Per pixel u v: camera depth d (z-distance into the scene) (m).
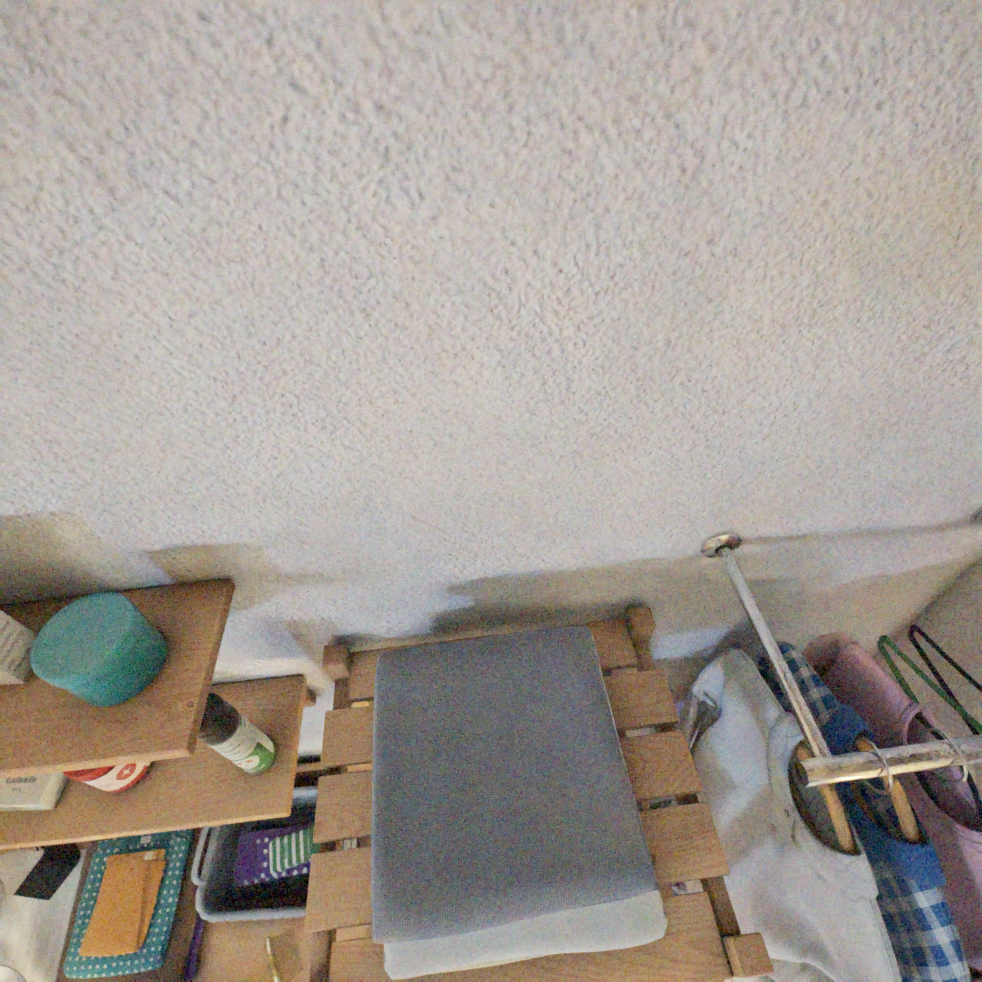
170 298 0.408
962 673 0.729
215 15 0.294
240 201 0.364
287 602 0.735
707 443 0.590
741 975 0.534
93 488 0.543
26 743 0.550
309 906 0.613
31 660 0.530
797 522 0.723
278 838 1.080
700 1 0.312
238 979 0.995
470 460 0.571
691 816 0.652
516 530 0.669
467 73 0.325
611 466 0.601
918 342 0.517
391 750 0.591
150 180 0.349
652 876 0.498
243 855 1.076
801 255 0.437
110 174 0.344
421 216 0.384
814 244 0.431
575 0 0.306
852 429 0.598
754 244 0.426
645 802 0.950
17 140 0.324
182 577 0.669
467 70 0.324
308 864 1.062
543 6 0.306
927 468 0.666
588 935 0.501
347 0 0.295
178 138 0.333
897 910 0.629
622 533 0.698
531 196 0.382
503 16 0.307
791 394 0.550
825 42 0.332
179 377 0.459
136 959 0.957
